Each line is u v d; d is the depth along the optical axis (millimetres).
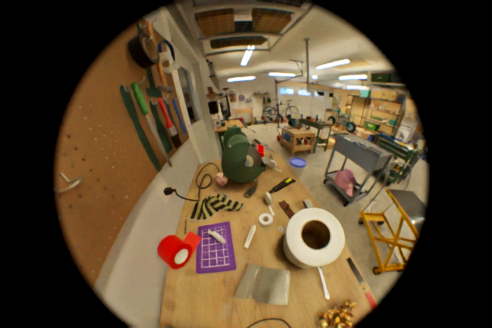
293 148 2390
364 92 2253
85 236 81
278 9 394
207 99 1650
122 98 180
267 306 174
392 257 489
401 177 1082
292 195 469
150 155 314
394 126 1617
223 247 325
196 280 241
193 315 159
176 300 187
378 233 704
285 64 2889
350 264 196
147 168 294
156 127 351
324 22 644
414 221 293
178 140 434
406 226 612
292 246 214
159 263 258
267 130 4586
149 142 311
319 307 141
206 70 1801
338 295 147
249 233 347
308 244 290
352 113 3355
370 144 900
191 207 486
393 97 1353
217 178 569
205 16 474
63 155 68
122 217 174
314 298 163
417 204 354
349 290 145
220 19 536
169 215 399
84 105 86
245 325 141
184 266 275
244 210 443
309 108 5560
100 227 115
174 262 238
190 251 301
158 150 369
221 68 3006
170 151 450
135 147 246
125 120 203
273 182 556
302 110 5632
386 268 414
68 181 69
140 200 266
